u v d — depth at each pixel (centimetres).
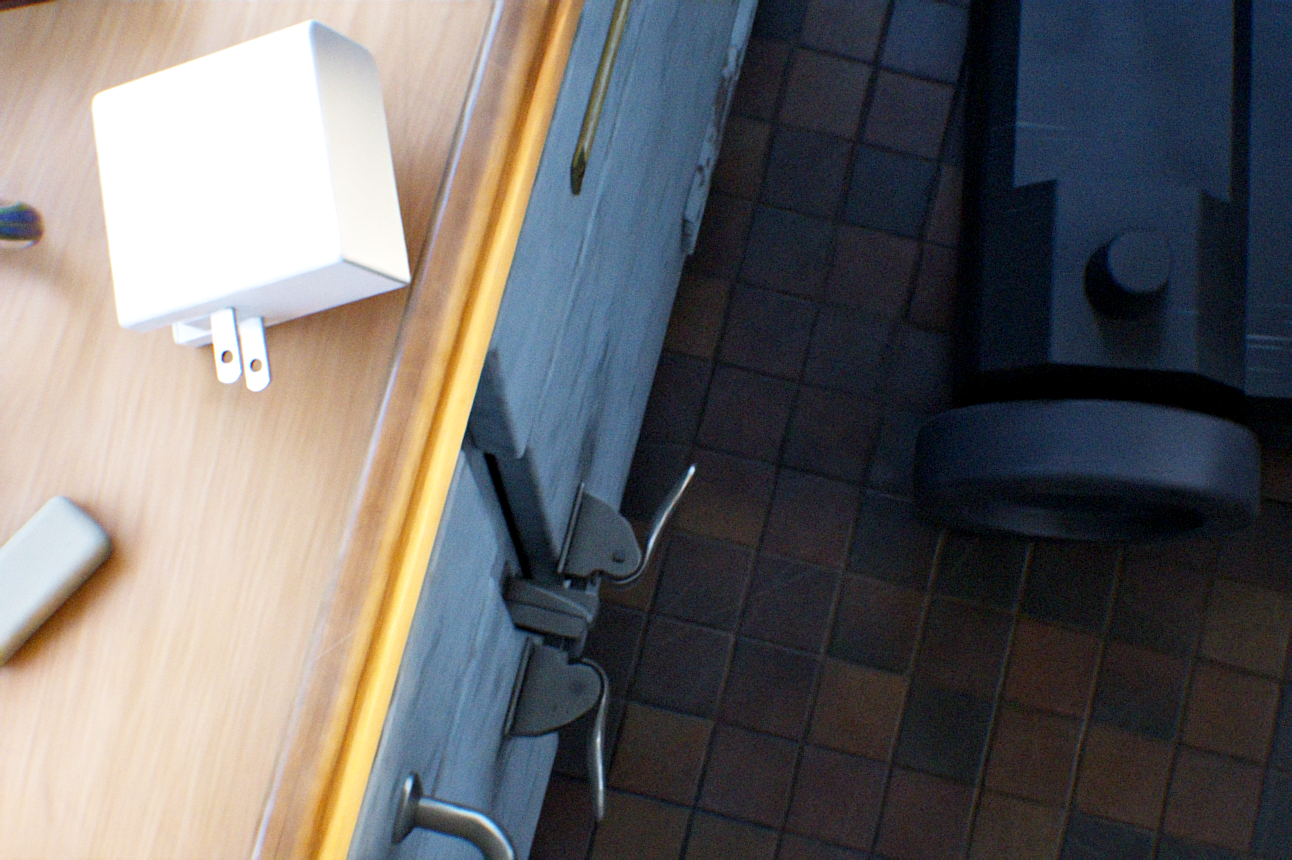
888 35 158.5
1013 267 134.9
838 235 155.5
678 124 114.5
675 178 121.5
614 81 80.9
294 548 59.9
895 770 147.9
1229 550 150.8
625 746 148.3
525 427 79.9
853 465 152.1
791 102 157.5
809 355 153.7
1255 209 138.1
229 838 58.3
